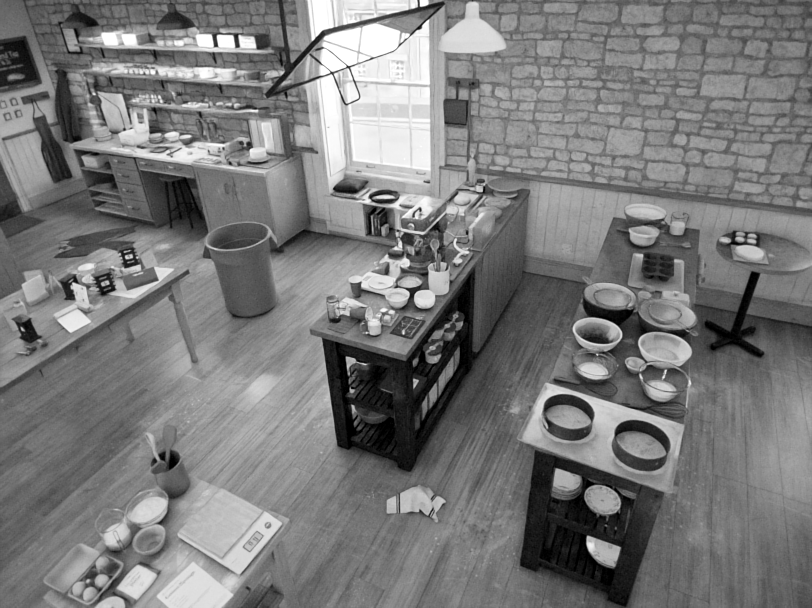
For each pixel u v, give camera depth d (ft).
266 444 11.747
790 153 13.006
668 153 14.172
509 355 13.972
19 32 21.642
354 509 10.300
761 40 12.190
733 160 13.614
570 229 16.180
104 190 21.756
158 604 5.911
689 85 13.224
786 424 11.648
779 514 9.847
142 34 19.262
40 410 12.890
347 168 20.059
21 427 12.436
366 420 11.443
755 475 10.582
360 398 10.614
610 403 7.908
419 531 9.860
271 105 18.863
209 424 12.310
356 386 10.920
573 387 8.314
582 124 14.764
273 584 7.267
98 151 20.472
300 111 18.478
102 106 21.807
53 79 23.064
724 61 12.673
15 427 12.442
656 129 14.030
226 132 20.353
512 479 10.740
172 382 13.574
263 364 14.039
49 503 10.650
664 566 9.123
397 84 17.681
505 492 10.492
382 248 19.203
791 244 12.940
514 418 12.117
